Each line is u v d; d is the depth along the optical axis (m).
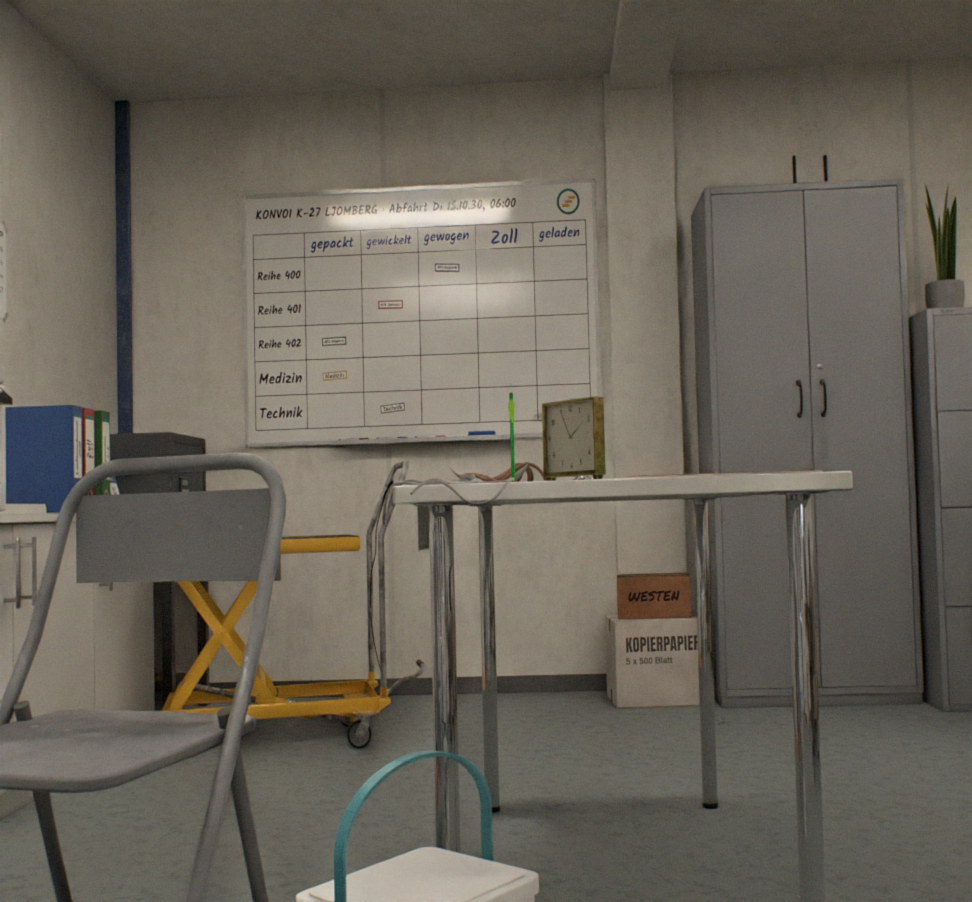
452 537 1.765
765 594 4.234
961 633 4.028
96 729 1.483
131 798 3.143
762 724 3.904
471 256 4.818
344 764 3.485
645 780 3.163
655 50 4.376
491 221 4.819
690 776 3.193
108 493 3.865
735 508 4.254
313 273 4.858
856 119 4.755
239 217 4.903
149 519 1.684
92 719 1.559
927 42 4.573
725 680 4.229
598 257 4.798
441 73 4.737
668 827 2.696
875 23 4.374
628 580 4.395
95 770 1.238
